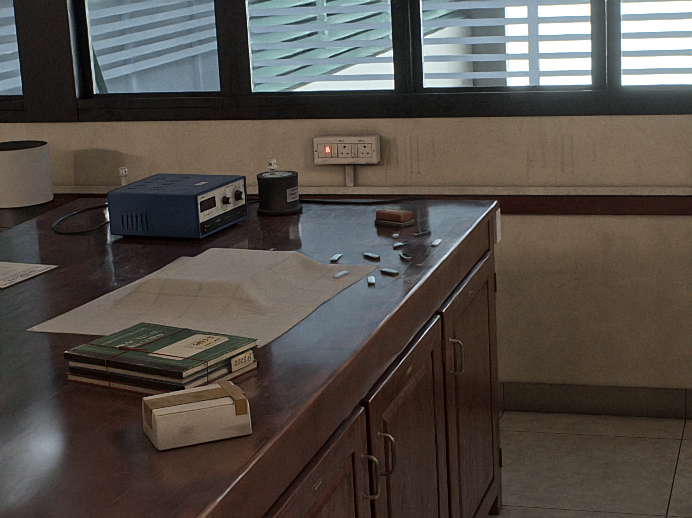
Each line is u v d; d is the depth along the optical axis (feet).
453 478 11.385
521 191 15.508
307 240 11.730
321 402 8.045
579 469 14.395
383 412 9.363
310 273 10.516
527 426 15.653
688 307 15.350
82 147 16.918
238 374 8.357
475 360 12.108
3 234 12.609
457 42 19.255
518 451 14.955
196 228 11.840
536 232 15.623
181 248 11.692
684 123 14.908
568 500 13.666
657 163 15.082
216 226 12.116
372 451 9.141
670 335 15.477
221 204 12.179
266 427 7.490
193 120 16.442
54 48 16.674
